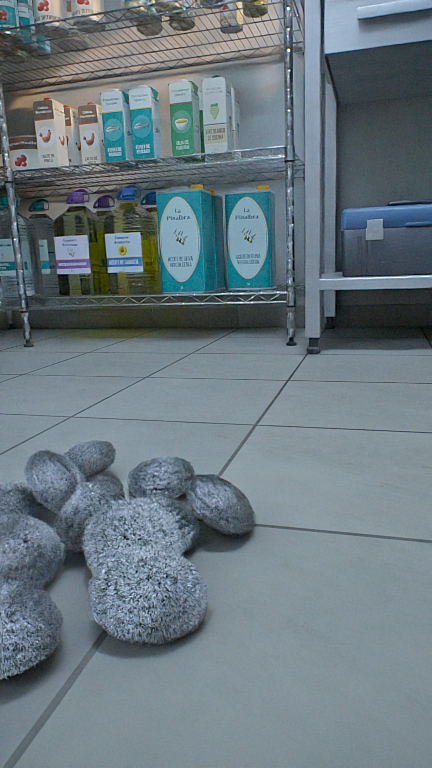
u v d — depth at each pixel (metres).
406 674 0.343
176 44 1.971
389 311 1.976
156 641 0.368
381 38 1.277
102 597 0.372
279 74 1.903
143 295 1.740
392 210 1.430
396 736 0.300
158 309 2.210
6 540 0.445
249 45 1.908
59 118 1.746
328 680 0.341
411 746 0.293
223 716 0.317
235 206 1.749
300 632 0.385
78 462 0.622
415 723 0.308
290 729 0.307
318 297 1.451
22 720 0.320
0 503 0.539
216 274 1.821
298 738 0.301
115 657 0.368
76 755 0.296
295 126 1.927
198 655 0.367
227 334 1.952
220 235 1.840
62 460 0.590
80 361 1.515
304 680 0.342
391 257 1.458
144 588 0.379
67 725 0.315
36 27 1.676
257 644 0.375
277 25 1.871
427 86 1.623
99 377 1.290
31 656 0.340
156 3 1.534
